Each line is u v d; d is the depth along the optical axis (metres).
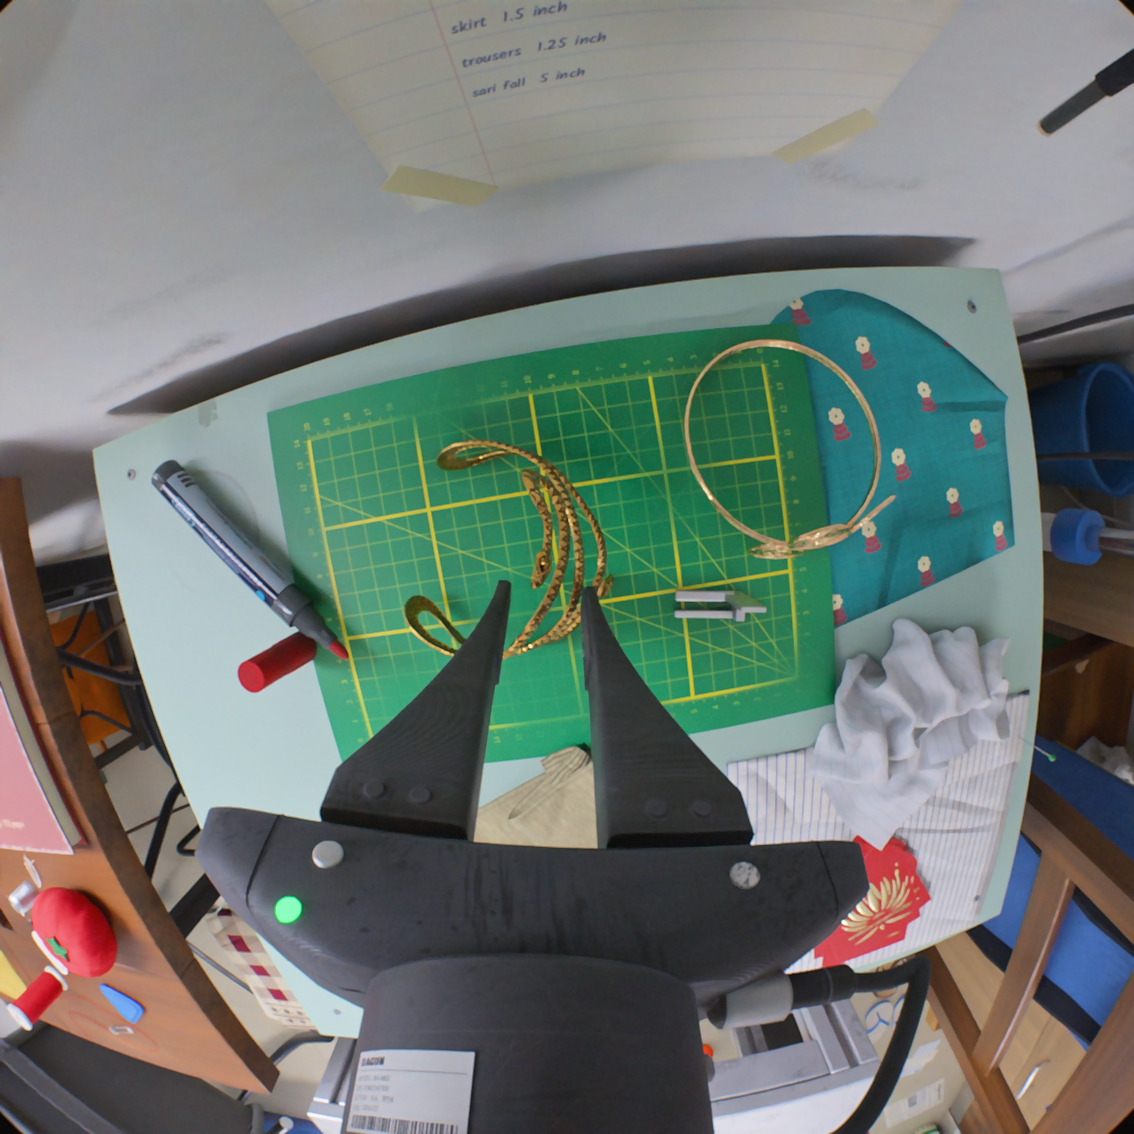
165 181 0.094
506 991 0.056
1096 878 0.240
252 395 0.221
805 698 0.234
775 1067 0.287
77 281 0.115
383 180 0.129
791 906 0.080
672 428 0.219
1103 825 0.329
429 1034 0.052
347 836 0.087
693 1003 0.066
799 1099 0.251
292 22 0.062
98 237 0.101
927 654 0.206
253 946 0.571
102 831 0.221
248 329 0.204
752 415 0.218
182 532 0.230
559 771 0.234
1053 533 0.387
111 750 0.863
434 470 0.222
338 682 0.236
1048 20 0.058
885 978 0.075
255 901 0.072
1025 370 0.839
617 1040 0.052
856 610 0.231
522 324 0.216
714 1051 1.147
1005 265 0.253
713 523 0.224
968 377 0.215
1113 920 0.212
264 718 0.243
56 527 0.506
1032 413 0.797
